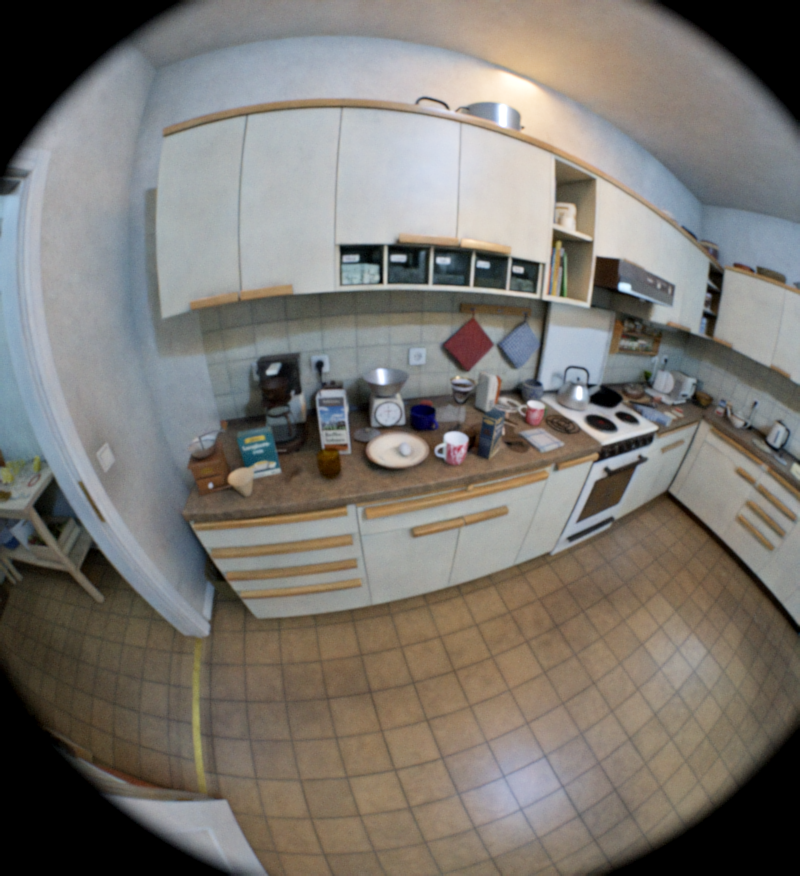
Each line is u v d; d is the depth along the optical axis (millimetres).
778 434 1086
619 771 424
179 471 1240
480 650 1151
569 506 1387
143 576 732
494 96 791
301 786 478
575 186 967
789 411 1053
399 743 733
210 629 1060
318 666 1031
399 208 766
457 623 1292
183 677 766
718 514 1469
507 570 1585
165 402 1071
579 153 1024
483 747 705
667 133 719
